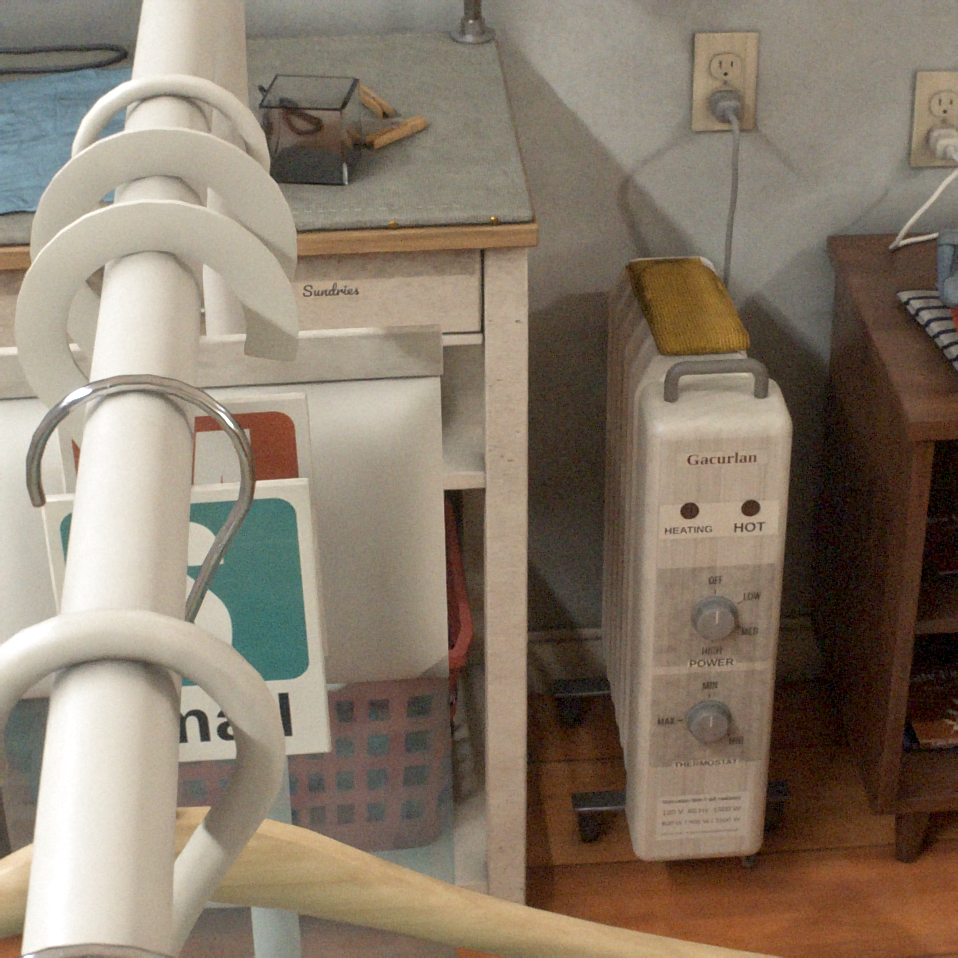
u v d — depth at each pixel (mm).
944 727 2748
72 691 443
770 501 2420
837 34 2636
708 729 2540
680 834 2632
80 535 492
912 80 2671
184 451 527
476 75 2459
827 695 3040
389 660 768
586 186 2710
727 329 2521
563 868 2763
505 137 2324
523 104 2653
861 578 2695
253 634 654
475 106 2389
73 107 2391
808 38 2636
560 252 2750
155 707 443
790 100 2673
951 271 2484
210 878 474
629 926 2677
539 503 2919
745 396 2413
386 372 729
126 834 407
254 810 466
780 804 2787
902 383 2445
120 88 677
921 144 2706
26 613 743
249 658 658
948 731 2741
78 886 394
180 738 670
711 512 2421
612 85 2649
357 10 2583
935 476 2805
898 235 2661
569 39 2618
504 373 2285
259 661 659
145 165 630
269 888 603
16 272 2197
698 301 2584
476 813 2707
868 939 2652
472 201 2200
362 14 2586
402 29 2598
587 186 2710
